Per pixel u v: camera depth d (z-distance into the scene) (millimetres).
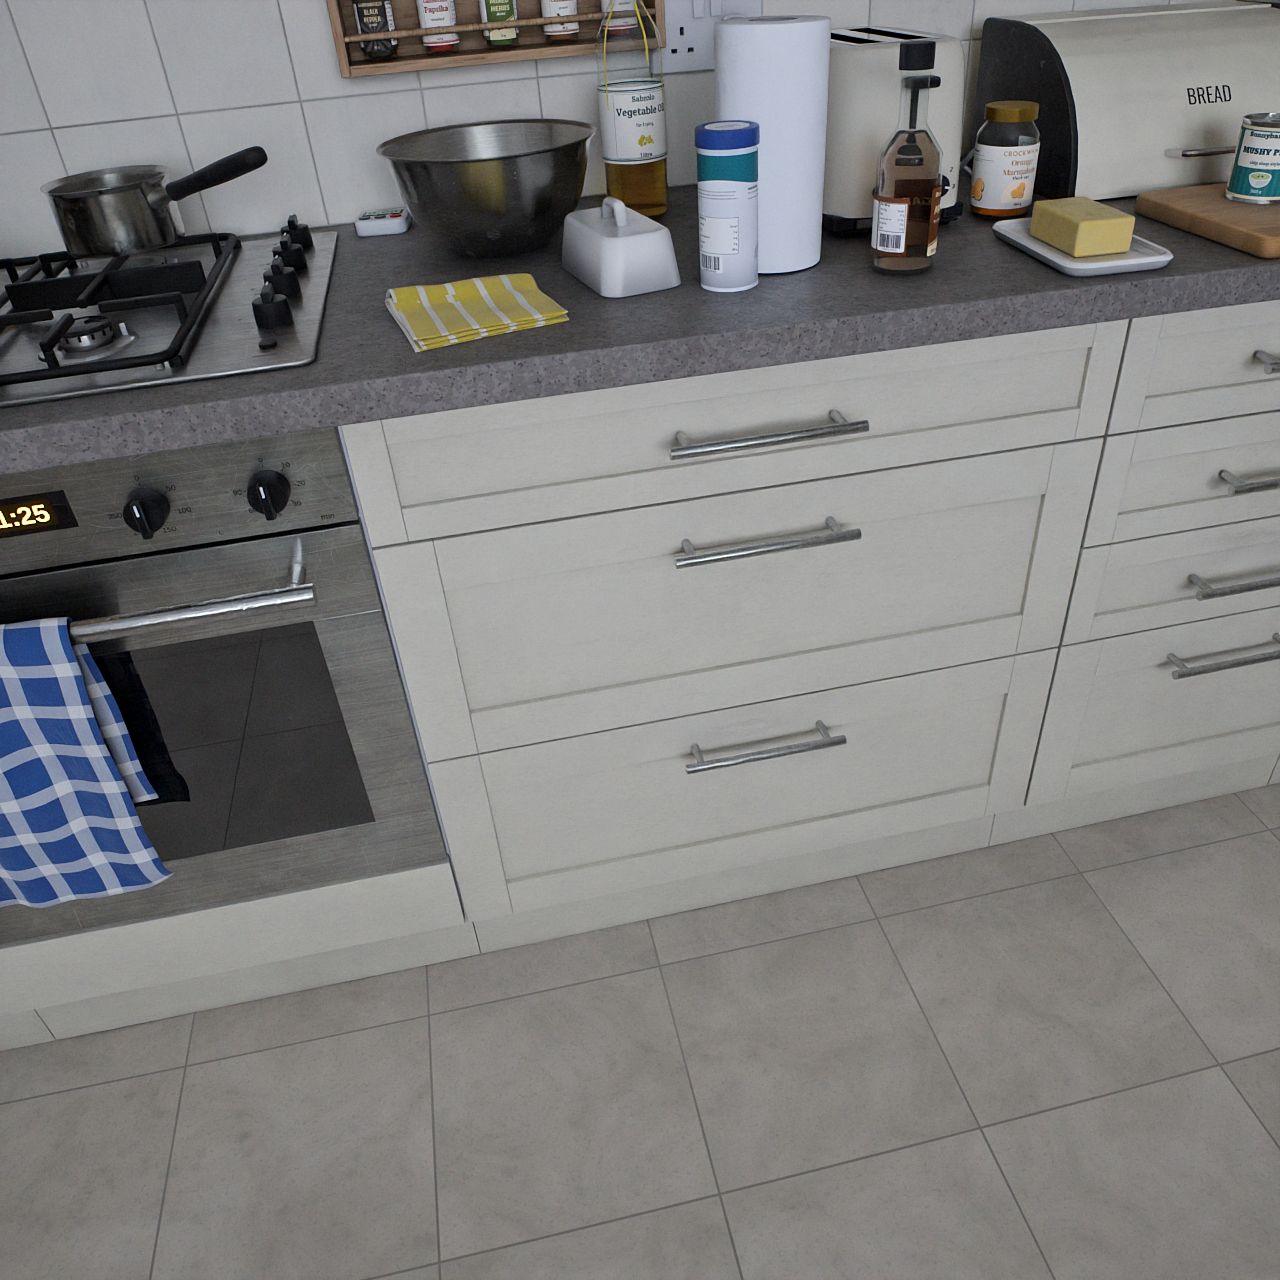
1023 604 1221
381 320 998
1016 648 1257
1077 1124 1215
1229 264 991
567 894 1341
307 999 1426
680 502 1039
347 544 984
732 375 971
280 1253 1147
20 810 991
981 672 1268
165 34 1190
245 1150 1250
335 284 1114
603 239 993
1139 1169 1166
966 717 1320
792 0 1310
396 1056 1346
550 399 946
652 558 1079
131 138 1243
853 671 1221
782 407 1010
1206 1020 1315
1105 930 1440
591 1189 1188
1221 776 1605
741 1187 1180
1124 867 1531
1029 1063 1283
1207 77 1197
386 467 950
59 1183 1226
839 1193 1167
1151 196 1138
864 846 1514
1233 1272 1070
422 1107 1284
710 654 1170
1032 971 1393
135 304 958
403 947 1428
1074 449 1103
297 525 962
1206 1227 1109
